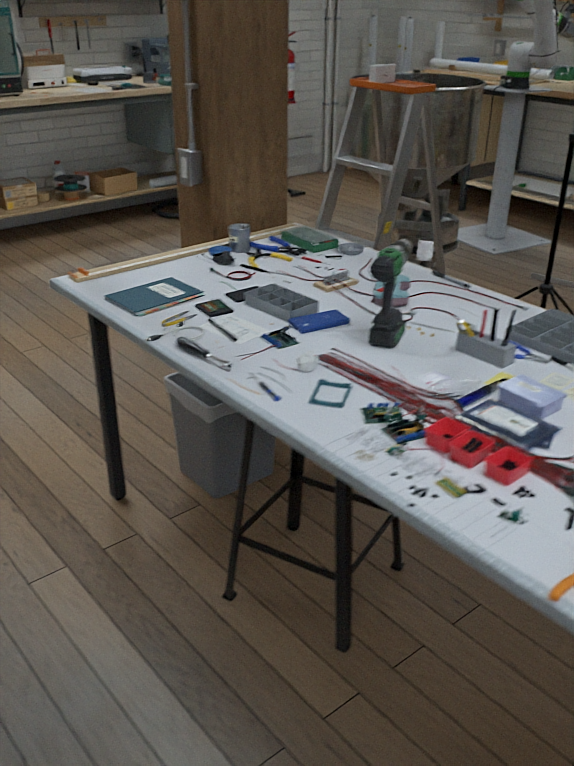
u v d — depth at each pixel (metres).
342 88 6.519
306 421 1.467
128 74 4.963
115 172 5.226
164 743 1.694
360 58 6.523
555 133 5.550
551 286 3.426
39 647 1.932
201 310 1.938
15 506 2.443
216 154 2.422
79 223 5.226
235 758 1.663
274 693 1.814
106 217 5.361
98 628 1.990
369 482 1.291
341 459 1.352
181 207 2.680
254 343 1.777
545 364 1.693
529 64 4.397
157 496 2.496
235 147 2.429
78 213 5.399
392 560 2.232
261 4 2.298
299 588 2.126
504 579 1.102
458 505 1.238
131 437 2.813
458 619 2.028
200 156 2.484
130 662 1.892
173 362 1.704
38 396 3.080
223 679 1.849
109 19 5.033
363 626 2.004
